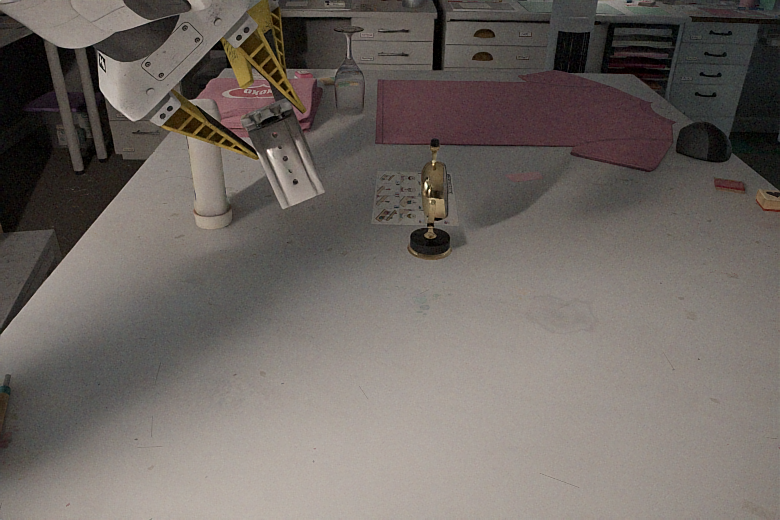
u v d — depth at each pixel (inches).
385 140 53.25
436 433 25.43
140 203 42.91
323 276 35.36
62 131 137.53
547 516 22.11
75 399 26.71
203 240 38.65
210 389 27.41
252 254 37.30
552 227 40.76
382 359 29.33
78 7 12.50
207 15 16.09
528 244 38.80
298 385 27.73
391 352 29.77
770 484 23.32
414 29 117.90
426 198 34.83
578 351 30.00
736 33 125.83
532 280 35.31
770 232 40.65
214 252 37.43
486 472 23.77
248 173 47.48
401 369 28.74
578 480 23.48
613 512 22.27
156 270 35.63
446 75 72.19
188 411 26.25
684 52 127.71
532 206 43.35
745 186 46.89
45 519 21.61
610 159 50.45
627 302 33.57
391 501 22.59
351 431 25.46
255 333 30.85
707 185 46.91
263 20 24.91
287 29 141.58
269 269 35.90
